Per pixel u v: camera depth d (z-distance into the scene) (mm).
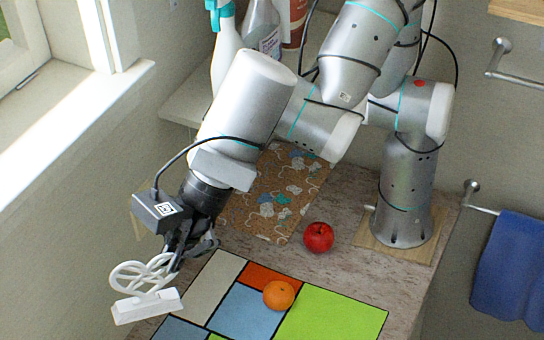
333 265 1725
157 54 1358
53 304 1278
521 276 1886
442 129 1505
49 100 1190
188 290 1653
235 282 1675
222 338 1569
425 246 1765
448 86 1511
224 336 1573
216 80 1335
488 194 1885
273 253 1742
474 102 1716
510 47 1581
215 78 1333
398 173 1615
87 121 1155
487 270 1938
